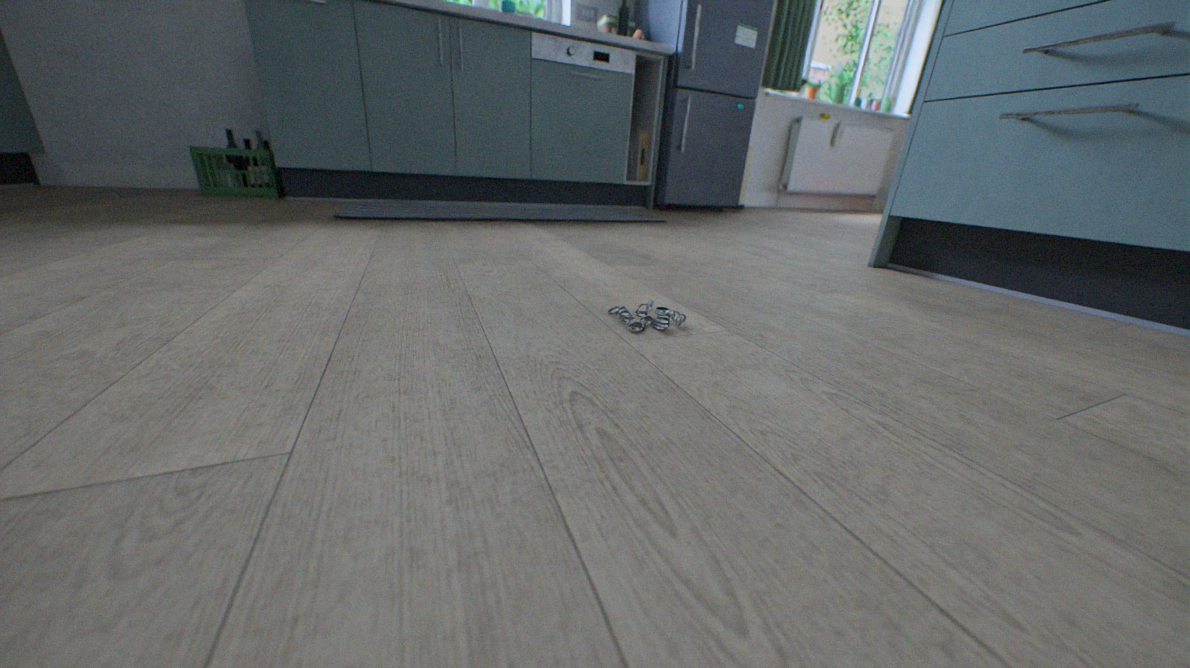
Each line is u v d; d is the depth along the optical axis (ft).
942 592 0.783
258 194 6.590
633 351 1.763
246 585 0.716
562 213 6.791
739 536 0.881
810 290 2.959
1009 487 1.078
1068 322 2.583
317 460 1.020
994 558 0.863
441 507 0.906
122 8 6.248
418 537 0.830
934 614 0.741
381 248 3.447
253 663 0.607
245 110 7.202
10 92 5.935
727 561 0.822
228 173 6.439
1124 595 0.796
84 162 6.668
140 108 6.699
